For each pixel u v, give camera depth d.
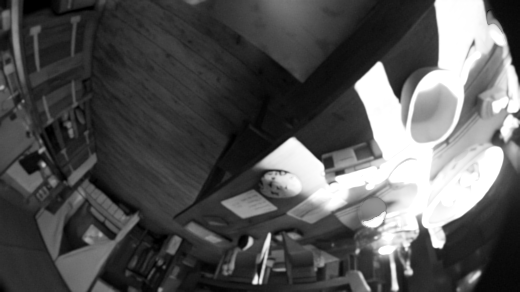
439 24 0.097
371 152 0.238
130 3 0.890
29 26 0.377
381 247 0.294
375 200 0.294
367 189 0.320
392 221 0.266
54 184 1.790
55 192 1.838
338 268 1.341
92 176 3.766
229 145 1.204
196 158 1.612
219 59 1.013
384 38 0.350
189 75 1.134
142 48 1.099
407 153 0.239
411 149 0.231
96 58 1.280
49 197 1.695
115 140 1.980
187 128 1.424
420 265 0.981
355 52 0.416
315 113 0.281
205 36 0.946
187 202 2.249
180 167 1.786
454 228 0.649
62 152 1.500
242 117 1.208
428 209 0.195
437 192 0.178
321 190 0.360
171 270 3.018
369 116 0.236
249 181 0.411
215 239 0.710
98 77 1.421
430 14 0.099
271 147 0.358
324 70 0.485
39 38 0.521
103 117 1.788
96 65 1.333
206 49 0.995
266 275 1.727
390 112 0.217
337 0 0.251
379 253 0.310
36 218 1.553
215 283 0.099
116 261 3.601
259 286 0.093
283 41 0.345
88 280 1.652
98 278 1.819
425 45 0.132
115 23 1.013
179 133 1.488
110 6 0.923
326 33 0.303
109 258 2.273
